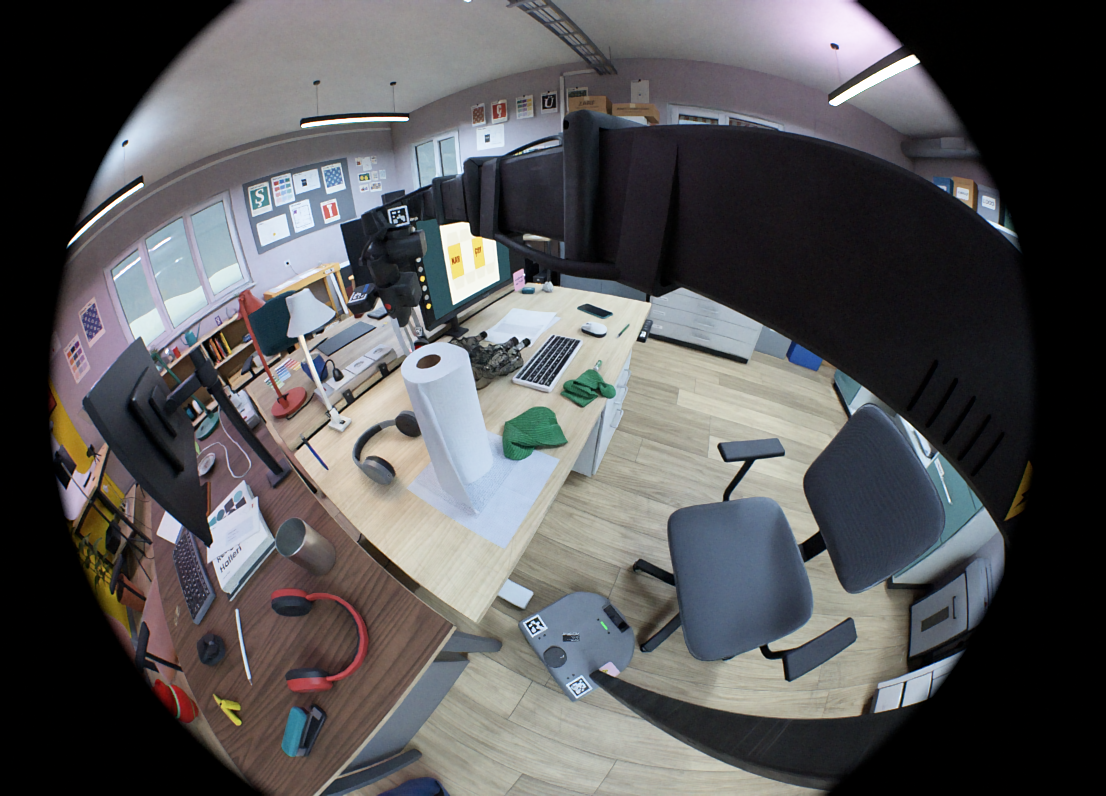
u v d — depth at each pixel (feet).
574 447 2.141
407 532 1.590
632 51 4.218
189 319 4.798
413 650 0.975
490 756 1.362
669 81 4.757
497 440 2.216
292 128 5.125
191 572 0.774
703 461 4.649
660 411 5.722
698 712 0.400
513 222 0.441
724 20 1.699
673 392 6.180
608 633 2.325
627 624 2.483
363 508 1.699
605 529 3.840
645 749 1.338
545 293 4.672
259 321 4.296
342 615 1.047
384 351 2.997
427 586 1.324
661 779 0.907
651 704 0.645
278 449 1.988
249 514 1.331
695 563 2.025
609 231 0.271
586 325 3.493
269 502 1.545
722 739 0.220
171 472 0.644
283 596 0.878
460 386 1.468
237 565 0.996
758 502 2.395
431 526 1.637
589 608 2.567
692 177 0.168
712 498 4.047
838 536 1.455
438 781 0.920
